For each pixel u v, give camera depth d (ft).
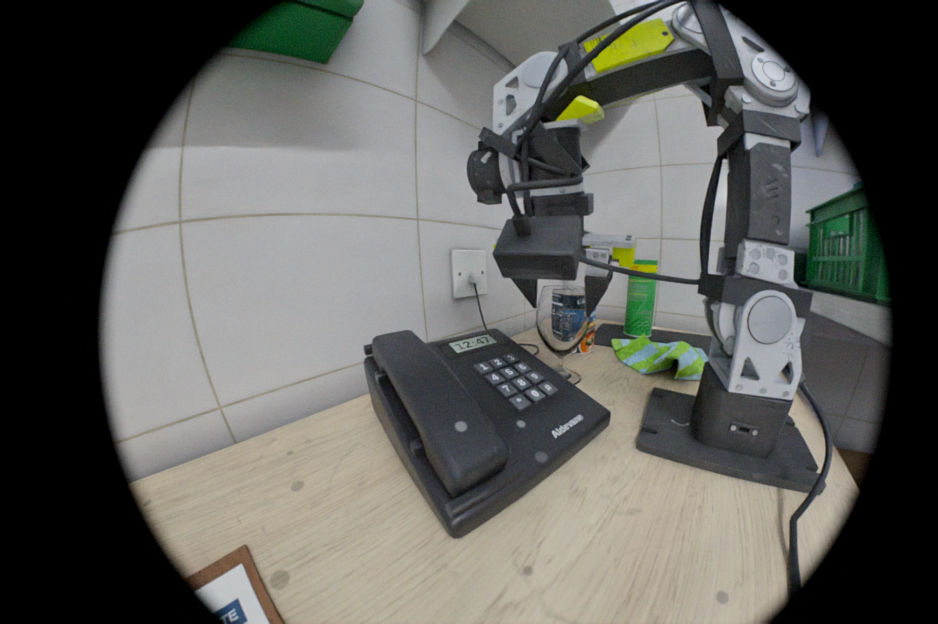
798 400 0.726
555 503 0.522
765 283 0.434
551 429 0.677
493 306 1.752
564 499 0.530
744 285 0.474
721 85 0.360
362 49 0.716
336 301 0.946
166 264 0.441
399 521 0.473
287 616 0.224
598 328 2.028
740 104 0.360
